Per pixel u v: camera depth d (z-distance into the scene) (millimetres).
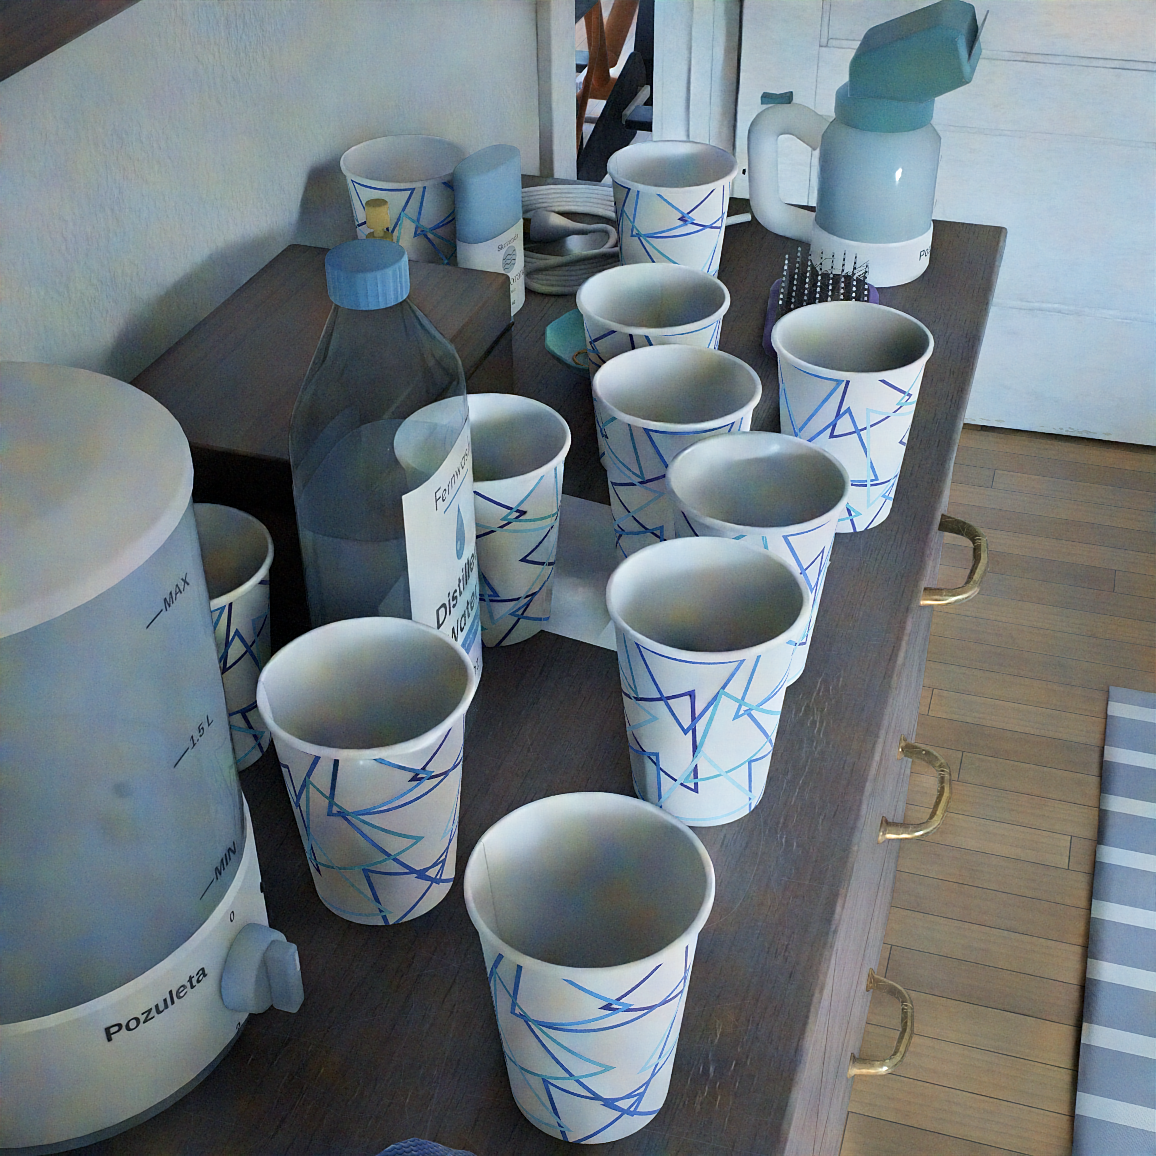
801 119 1214
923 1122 1635
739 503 867
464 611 781
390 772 666
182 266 1033
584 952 670
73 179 905
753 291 1233
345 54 1207
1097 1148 1602
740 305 1215
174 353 938
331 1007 691
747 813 782
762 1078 659
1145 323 2538
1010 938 1827
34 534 520
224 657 760
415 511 705
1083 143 2423
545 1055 603
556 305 1218
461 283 1008
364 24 1229
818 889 742
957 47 1127
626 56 4255
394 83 1300
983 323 1190
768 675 723
